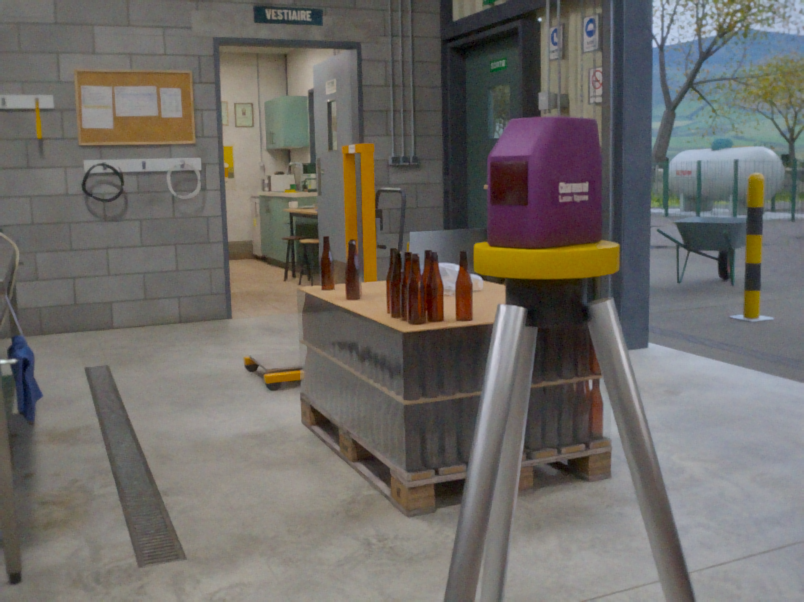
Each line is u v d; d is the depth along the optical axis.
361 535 2.624
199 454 3.428
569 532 2.608
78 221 6.164
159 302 6.466
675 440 3.460
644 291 5.195
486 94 6.759
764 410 3.846
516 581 2.302
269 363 4.584
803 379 4.391
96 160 6.141
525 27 5.947
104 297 6.303
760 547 2.458
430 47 7.067
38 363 5.198
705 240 7.514
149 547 2.564
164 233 6.416
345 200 4.854
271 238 10.421
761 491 2.886
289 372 4.453
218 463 3.314
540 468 3.179
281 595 2.253
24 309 6.093
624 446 0.830
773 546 2.461
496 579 1.025
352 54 6.909
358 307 3.151
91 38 6.039
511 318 0.790
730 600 2.160
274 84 11.341
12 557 2.313
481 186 6.957
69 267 6.179
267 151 11.419
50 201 6.071
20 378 2.296
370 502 2.889
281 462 3.312
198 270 6.551
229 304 6.673
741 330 5.750
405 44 6.978
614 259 0.795
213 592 2.275
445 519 2.732
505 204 0.789
